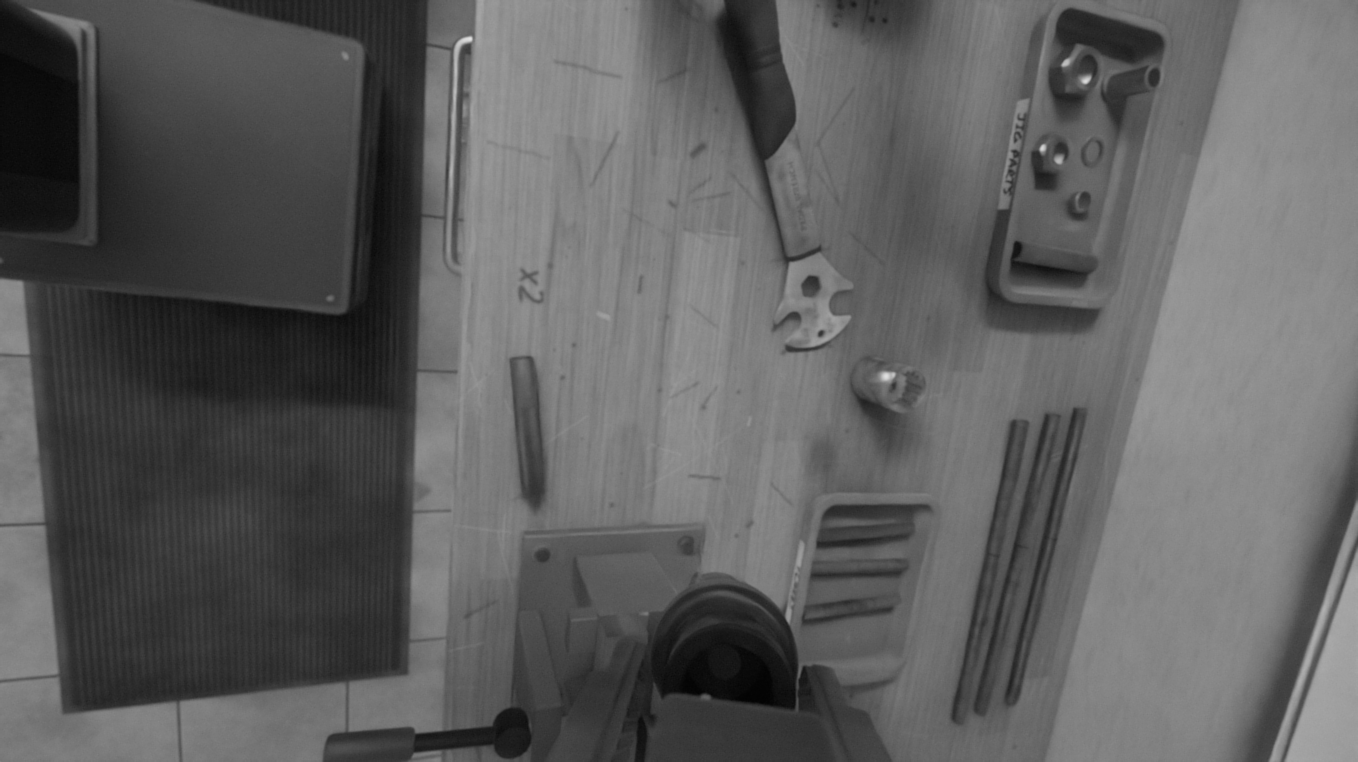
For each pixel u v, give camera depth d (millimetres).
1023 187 458
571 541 416
